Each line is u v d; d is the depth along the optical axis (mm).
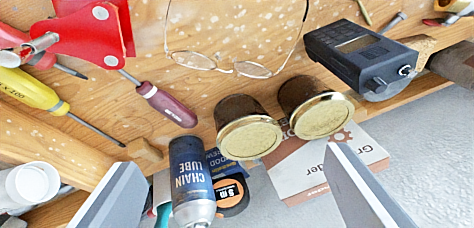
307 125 309
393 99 482
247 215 471
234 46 289
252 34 283
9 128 254
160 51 270
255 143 309
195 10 247
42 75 256
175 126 362
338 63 243
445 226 349
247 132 288
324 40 271
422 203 380
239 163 390
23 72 237
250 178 527
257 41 292
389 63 216
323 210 426
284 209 452
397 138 468
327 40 271
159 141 377
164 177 438
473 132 424
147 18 241
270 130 298
